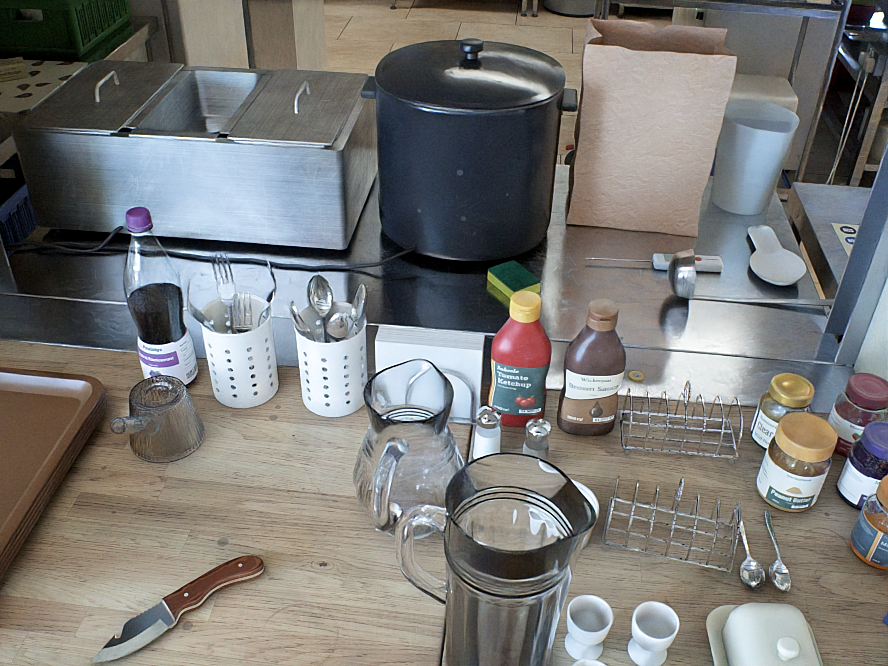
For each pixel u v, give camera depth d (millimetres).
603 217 1700
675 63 1493
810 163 4047
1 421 1195
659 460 1205
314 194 1536
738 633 929
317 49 4505
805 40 3534
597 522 1115
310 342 1186
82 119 1549
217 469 1175
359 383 1249
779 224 1740
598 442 1232
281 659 949
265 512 1117
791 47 3558
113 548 1064
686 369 1366
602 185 1663
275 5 3686
